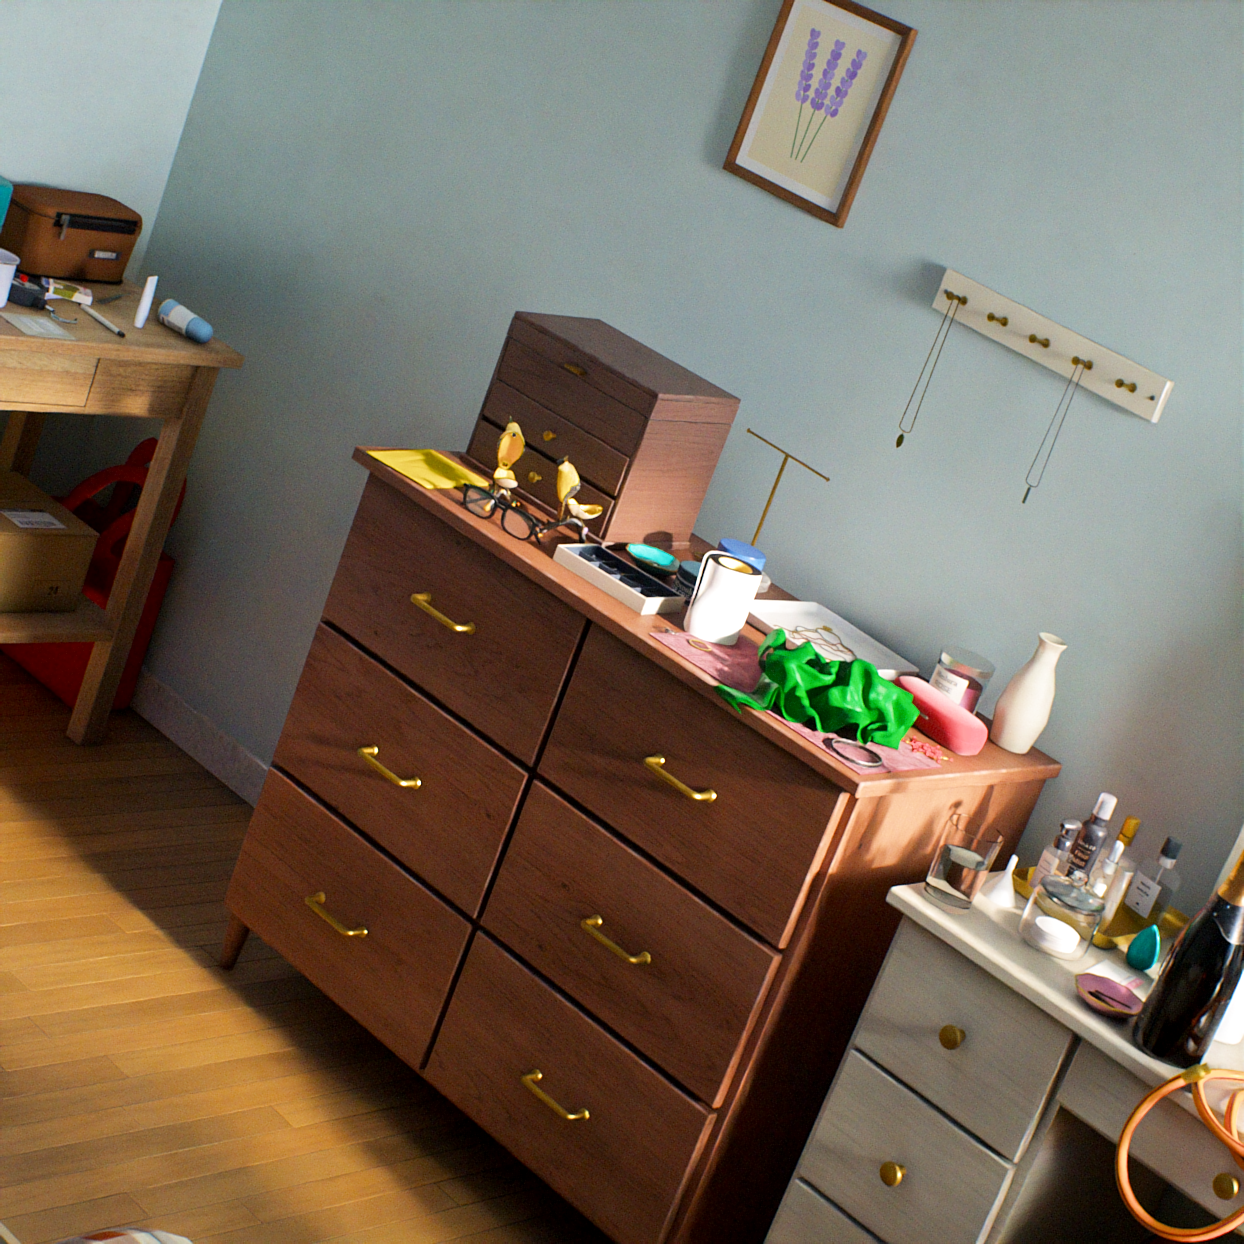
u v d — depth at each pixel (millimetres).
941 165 3905
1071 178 3769
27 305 4435
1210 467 3636
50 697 4965
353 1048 4165
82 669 4926
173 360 4518
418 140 4573
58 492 5146
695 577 3802
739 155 4130
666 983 3628
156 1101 3827
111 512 5060
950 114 3895
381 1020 3973
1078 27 3759
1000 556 3848
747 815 3538
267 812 4125
